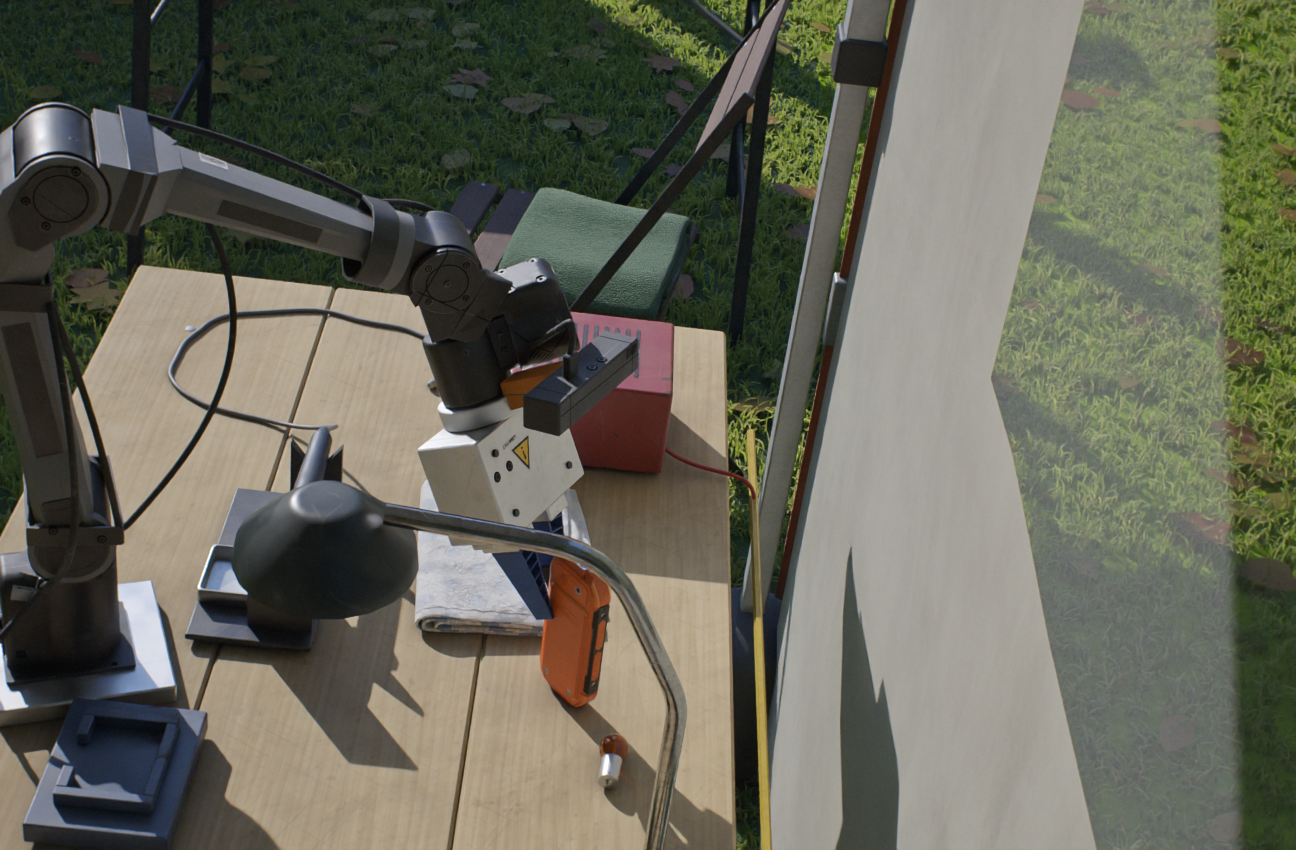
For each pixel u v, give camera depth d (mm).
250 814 1354
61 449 1328
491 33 4449
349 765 1406
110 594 1418
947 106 1668
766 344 3445
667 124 4199
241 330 1888
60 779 1317
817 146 4169
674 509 1719
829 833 1873
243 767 1392
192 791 1366
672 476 1762
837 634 1919
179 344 1854
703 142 2351
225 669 1477
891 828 1593
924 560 1561
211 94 3813
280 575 969
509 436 1395
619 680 1518
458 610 1540
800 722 2124
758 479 3098
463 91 4171
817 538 2174
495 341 1388
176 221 3540
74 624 1408
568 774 1423
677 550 1669
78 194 1205
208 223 1318
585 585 1414
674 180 2386
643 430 1724
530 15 4559
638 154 4007
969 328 1470
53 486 1330
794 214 3853
